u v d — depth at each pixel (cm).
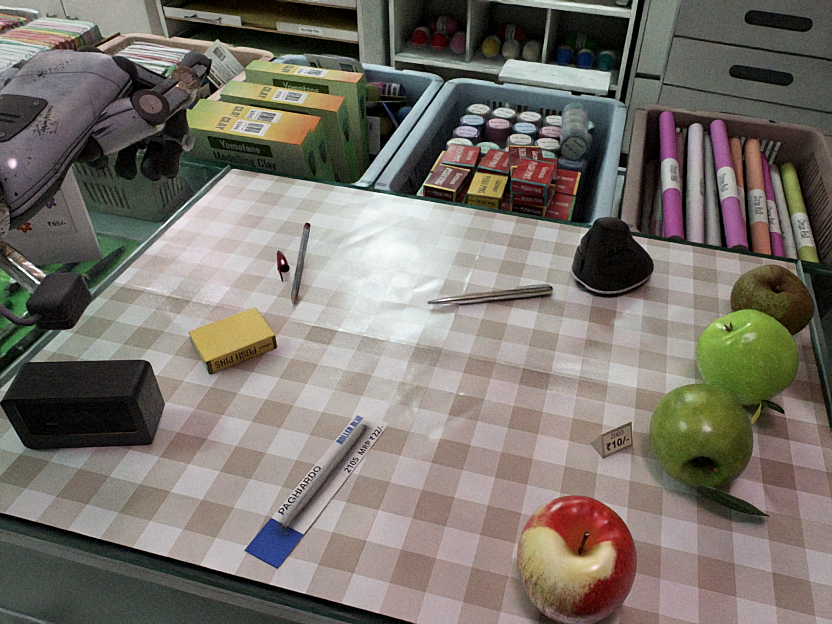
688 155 109.9
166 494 53.2
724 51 188.2
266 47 264.8
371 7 245.3
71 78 41.0
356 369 64.4
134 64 44.2
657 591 49.0
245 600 49.0
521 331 69.6
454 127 122.5
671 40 191.1
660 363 66.9
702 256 81.2
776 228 98.3
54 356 63.9
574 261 75.1
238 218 82.8
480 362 65.9
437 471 56.0
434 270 76.7
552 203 96.9
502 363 65.9
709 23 185.3
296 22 254.0
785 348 58.2
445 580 48.9
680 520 53.6
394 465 56.3
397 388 62.8
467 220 84.8
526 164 94.2
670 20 237.2
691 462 52.7
